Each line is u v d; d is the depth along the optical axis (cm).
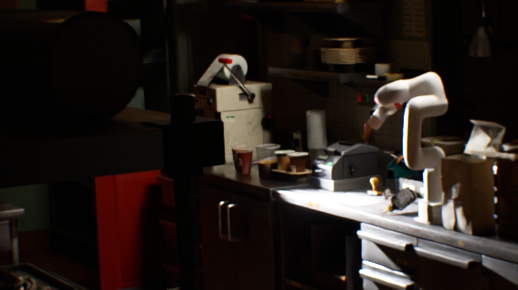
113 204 778.9
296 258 671.8
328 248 654.7
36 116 163.4
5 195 999.6
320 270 645.7
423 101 558.4
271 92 759.6
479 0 1020.5
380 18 698.9
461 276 540.3
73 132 146.7
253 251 687.9
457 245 540.4
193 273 150.8
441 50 666.2
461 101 674.1
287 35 783.4
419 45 674.2
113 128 148.6
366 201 622.0
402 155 653.4
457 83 672.1
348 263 625.0
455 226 547.8
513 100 1044.0
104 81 155.9
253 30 811.6
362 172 659.4
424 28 668.4
